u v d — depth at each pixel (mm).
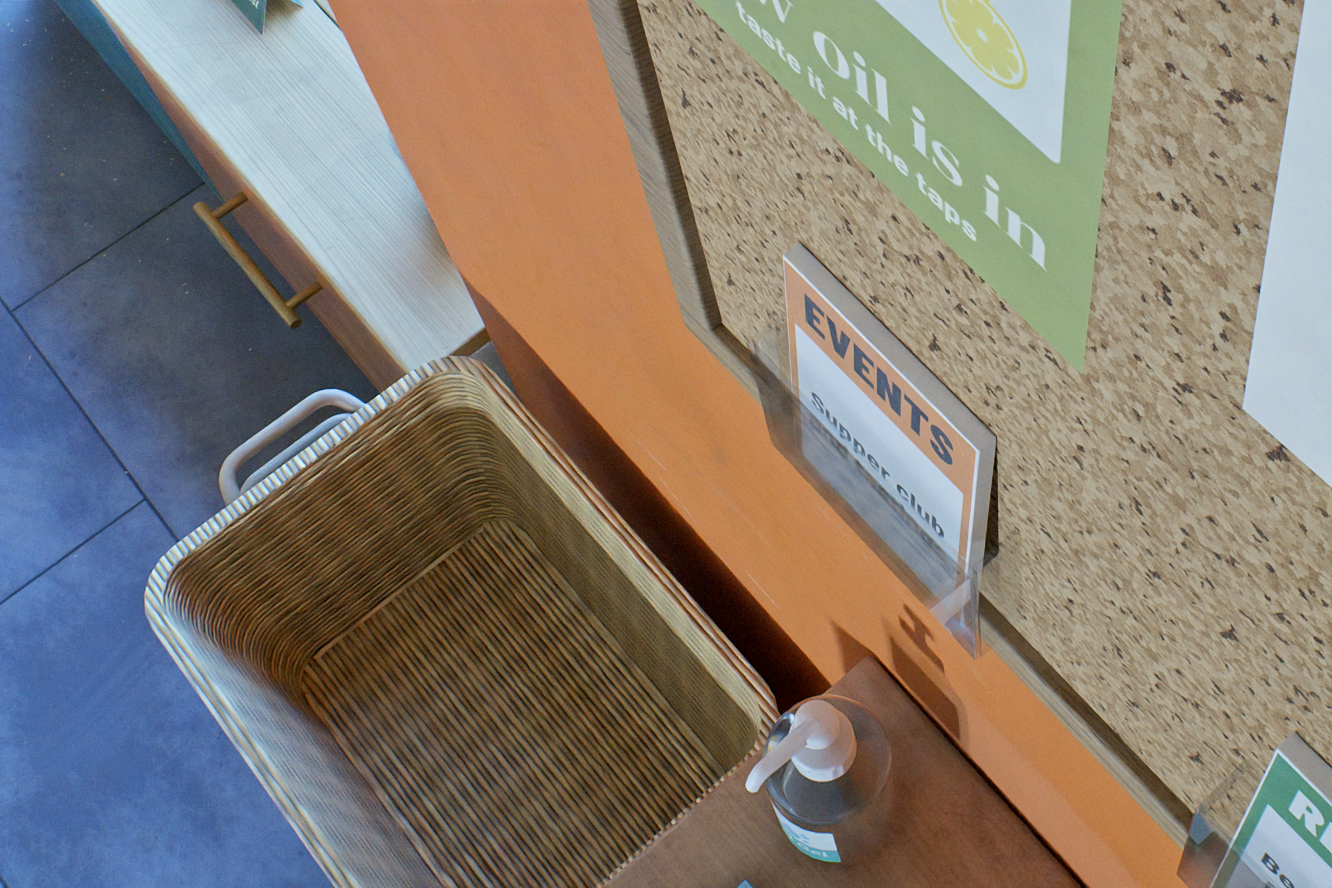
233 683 1386
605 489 1648
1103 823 941
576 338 1288
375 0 1116
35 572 2057
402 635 1559
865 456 742
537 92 935
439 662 1547
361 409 1449
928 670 1046
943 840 1082
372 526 1513
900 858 1077
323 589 1515
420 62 1124
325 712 1528
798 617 1273
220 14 1830
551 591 1574
